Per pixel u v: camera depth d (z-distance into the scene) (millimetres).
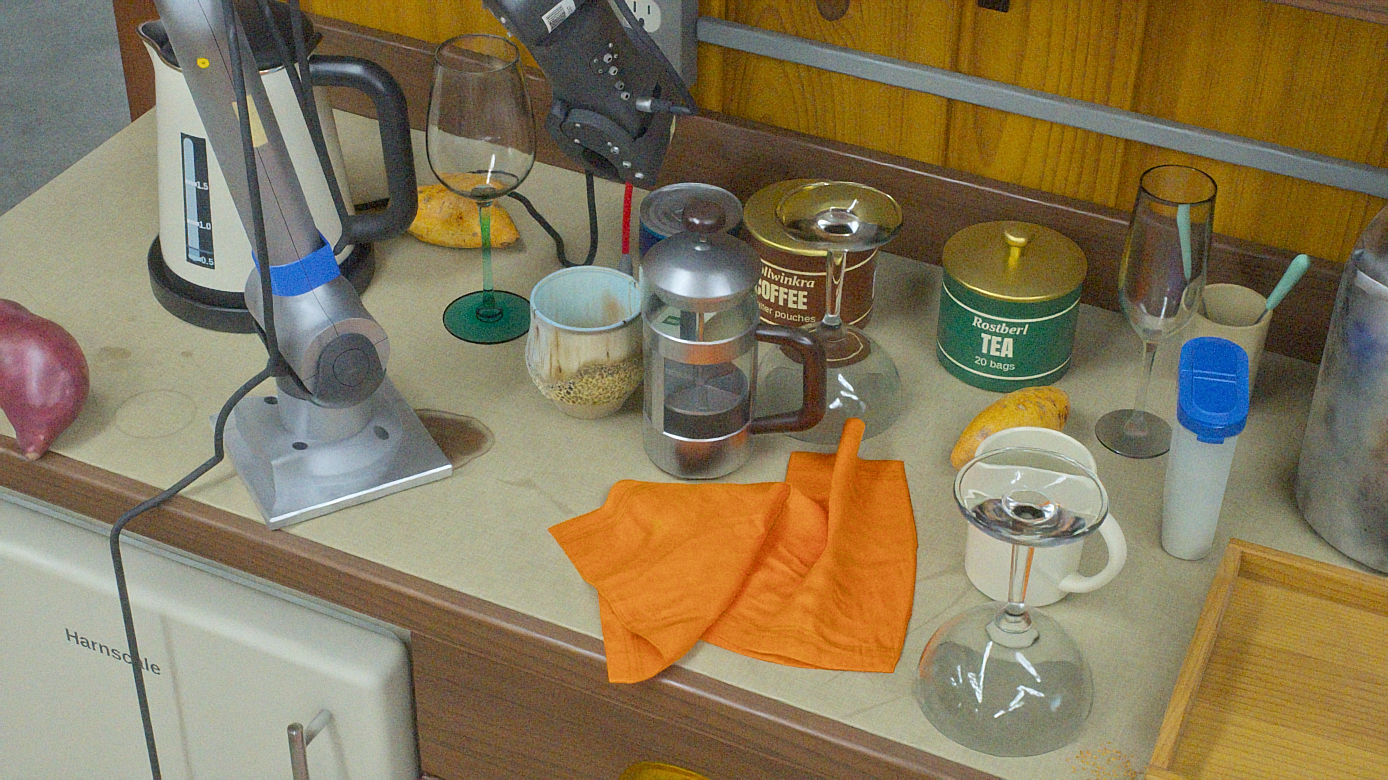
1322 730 1345
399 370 1660
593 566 1473
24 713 1763
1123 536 1394
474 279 1762
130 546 1652
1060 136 1690
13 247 1796
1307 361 1675
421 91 1928
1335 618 1427
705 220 1450
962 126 1726
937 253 1774
